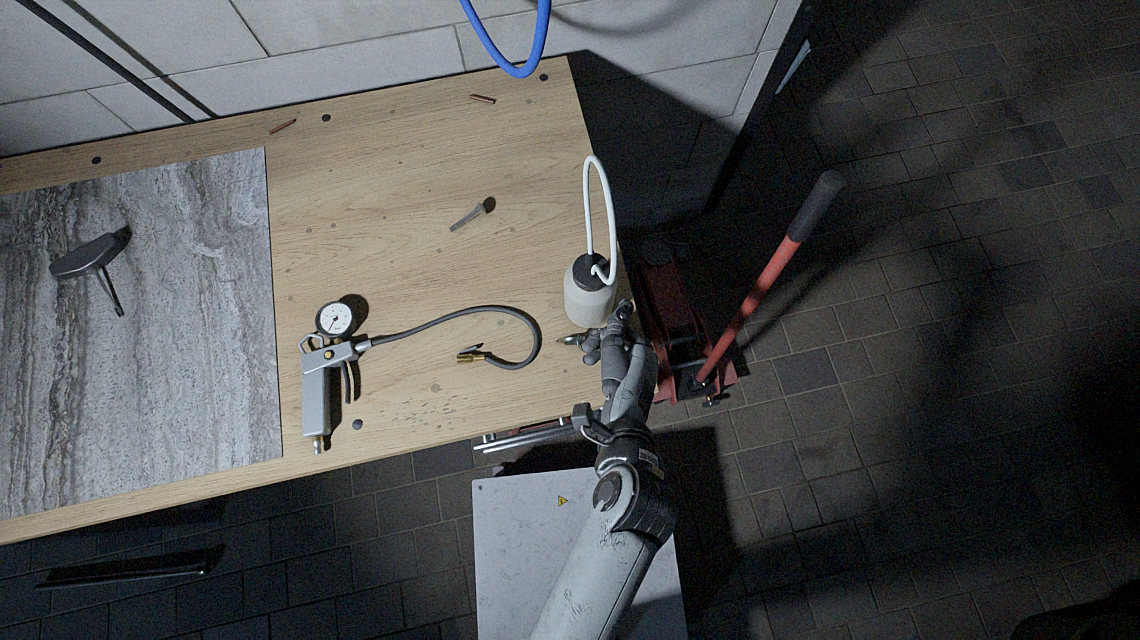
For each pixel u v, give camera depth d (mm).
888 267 1750
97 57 755
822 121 1921
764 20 1034
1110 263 1752
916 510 1523
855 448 1574
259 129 897
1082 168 1861
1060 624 1319
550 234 837
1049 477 1549
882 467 1558
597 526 512
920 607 1447
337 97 979
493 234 838
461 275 817
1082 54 2013
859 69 1991
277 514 1523
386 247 831
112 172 872
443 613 1444
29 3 668
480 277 816
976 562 1481
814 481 1546
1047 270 1745
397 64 939
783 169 1862
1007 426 1593
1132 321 1692
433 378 768
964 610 1445
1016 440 1581
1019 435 1585
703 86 1182
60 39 764
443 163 877
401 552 1492
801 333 1681
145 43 798
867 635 1427
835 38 2034
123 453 735
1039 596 1457
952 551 1489
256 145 888
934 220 1801
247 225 841
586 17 934
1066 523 1511
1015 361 1653
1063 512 1520
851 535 1502
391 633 1432
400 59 930
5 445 739
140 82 813
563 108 909
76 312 798
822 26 2052
